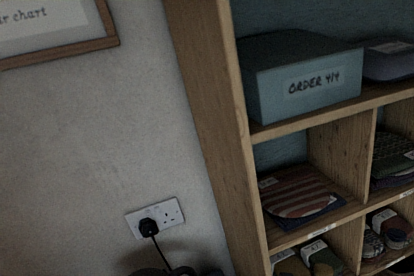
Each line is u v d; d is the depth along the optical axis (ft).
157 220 3.150
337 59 2.065
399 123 3.572
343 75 2.156
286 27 2.643
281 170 3.461
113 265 3.226
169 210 3.153
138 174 2.837
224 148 2.301
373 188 3.018
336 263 3.516
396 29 3.164
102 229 2.956
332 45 2.175
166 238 3.359
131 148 2.683
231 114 1.905
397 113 3.537
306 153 3.508
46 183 2.506
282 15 2.573
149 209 3.042
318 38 2.318
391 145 3.258
